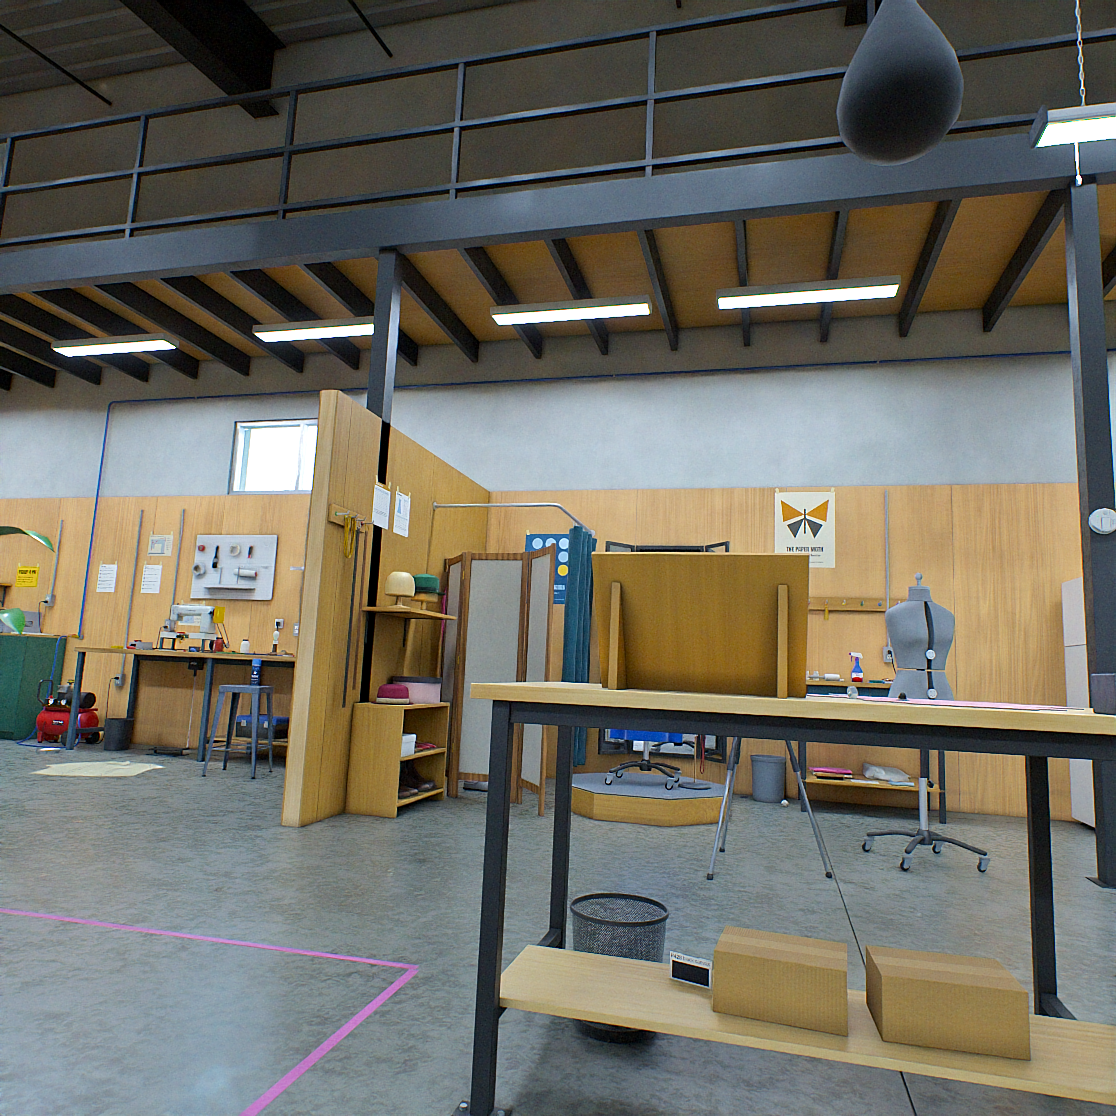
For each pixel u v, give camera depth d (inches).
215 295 256.90
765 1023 61.89
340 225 210.61
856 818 207.72
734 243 214.75
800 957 63.41
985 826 204.32
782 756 240.16
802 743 217.20
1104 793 148.64
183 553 306.59
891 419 247.35
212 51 296.13
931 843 159.36
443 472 238.35
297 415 303.38
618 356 273.65
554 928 84.57
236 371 306.90
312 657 171.48
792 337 259.20
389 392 204.13
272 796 200.95
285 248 214.07
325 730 175.62
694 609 65.20
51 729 287.82
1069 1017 67.31
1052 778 221.25
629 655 68.26
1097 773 151.34
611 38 200.12
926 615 165.98
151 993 82.17
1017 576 231.20
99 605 313.01
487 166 298.58
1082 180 166.12
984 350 243.41
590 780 211.13
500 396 282.78
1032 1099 68.86
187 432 315.37
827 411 252.74
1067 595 220.88
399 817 181.39
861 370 251.96
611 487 267.19
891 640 166.23
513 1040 75.52
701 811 190.20
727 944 65.72
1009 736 56.91
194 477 311.23
